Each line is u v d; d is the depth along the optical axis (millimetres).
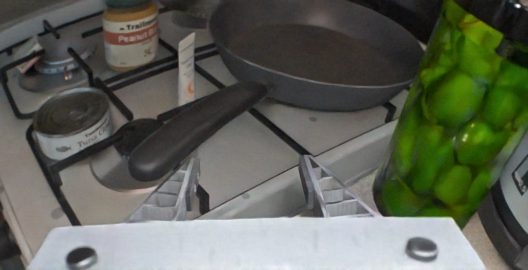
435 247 73
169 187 147
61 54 485
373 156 431
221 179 396
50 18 507
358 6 511
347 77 462
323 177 160
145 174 241
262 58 458
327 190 144
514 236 342
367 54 508
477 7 189
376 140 408
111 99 390
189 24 569
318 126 466
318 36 516
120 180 373
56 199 352
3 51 470
